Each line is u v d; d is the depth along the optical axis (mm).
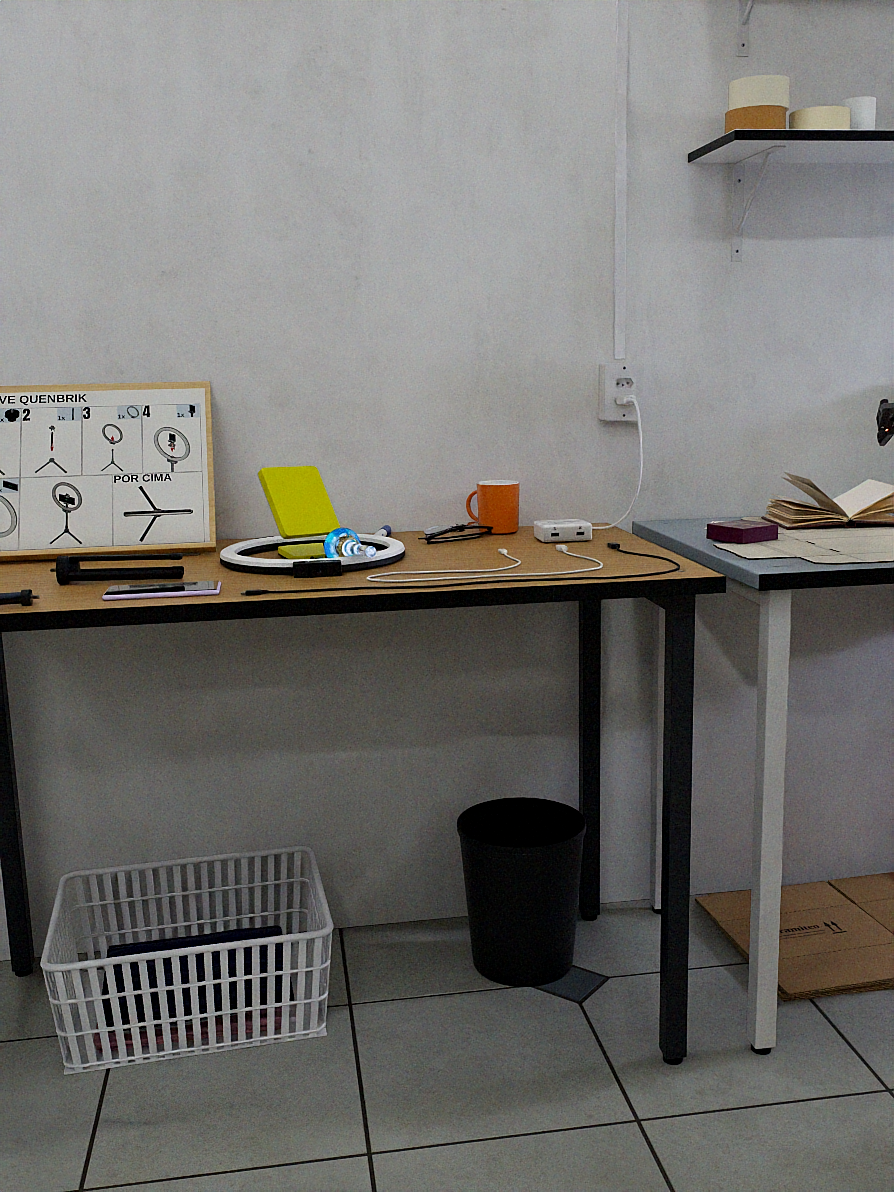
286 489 1825
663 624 2229
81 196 1987
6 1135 1719
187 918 2270
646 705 2334
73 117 1962
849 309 2240
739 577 1744
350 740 2251
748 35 2107
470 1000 2050
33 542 1921
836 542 1919
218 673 2185
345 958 2208
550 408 2186
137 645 2151
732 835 2422
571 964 2145
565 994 2063
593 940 2252
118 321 2036
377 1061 1878
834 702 2399
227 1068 1869
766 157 2029
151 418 2019
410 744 2272
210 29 1968
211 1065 1878
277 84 2001
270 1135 1704
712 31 2098
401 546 1871
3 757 2080
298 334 2088
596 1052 1889
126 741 2183
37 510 1939
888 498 2071
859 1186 1575
